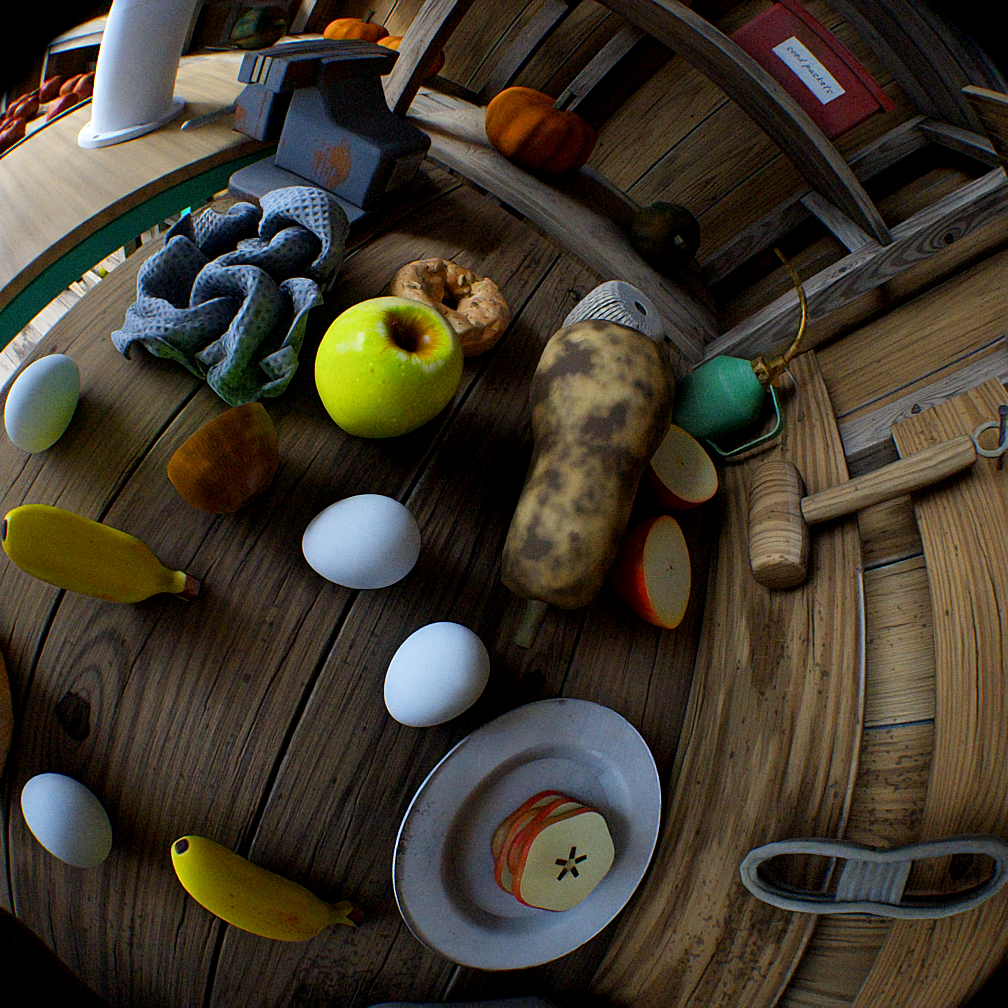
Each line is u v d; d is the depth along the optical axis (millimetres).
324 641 180
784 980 85
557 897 162
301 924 102
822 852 112
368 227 267
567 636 257
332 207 183
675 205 444
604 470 211
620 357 219
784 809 175
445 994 130
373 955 127
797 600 258
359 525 165
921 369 275
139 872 82
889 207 356
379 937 134
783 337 415
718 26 269
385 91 286
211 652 149
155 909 76
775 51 161
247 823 129
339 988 105
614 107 503
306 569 186
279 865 128
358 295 245
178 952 68
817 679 211
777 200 538
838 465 275
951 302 240
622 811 224
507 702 222
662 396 229
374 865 153
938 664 138
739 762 225
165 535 150
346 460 212
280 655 167
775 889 121
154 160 146
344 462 212
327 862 142
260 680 158
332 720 171
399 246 277
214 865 91
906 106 194
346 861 147
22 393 81
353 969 116
